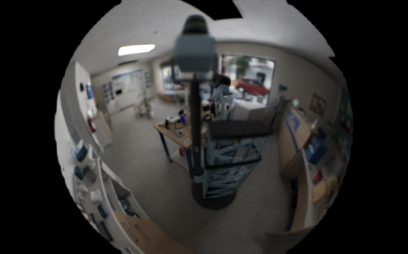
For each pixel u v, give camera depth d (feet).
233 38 5.479
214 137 1.056
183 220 2.449
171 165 4.949
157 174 4.318
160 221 2.196
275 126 8.206
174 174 4.465
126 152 5.259
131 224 0.788
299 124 3.442
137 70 12.928
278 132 7.174
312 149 1.879
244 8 1.247
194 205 3.124
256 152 1.570
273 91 6.879
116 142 5.949
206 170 1.385
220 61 8.543
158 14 1.647
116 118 10.031
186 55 0.663
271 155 5.455
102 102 9.365
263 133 1.110
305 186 1.785
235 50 6.931
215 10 1.814
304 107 5.207
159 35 4.332
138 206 2.313
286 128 5.415
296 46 2.224
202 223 2.385
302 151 2.535
